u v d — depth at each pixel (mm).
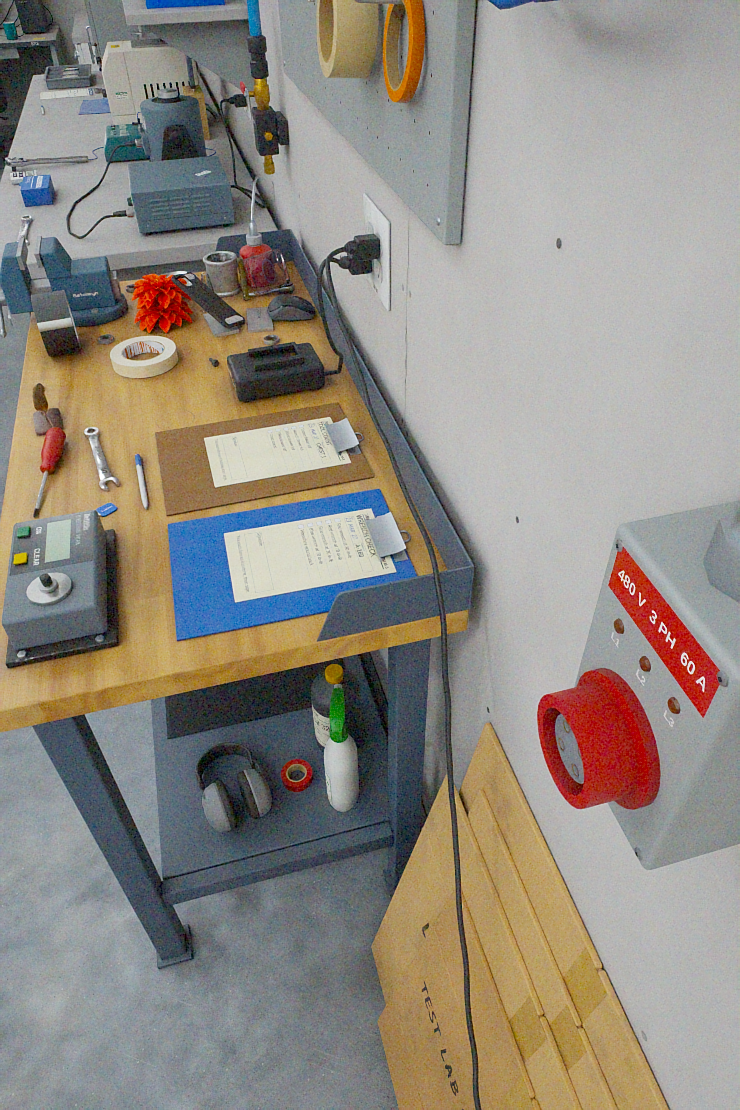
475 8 666
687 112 434
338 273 1443
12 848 1671
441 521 995
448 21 680
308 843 1399
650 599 411
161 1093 1333
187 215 1936
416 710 1145
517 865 964
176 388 1375
